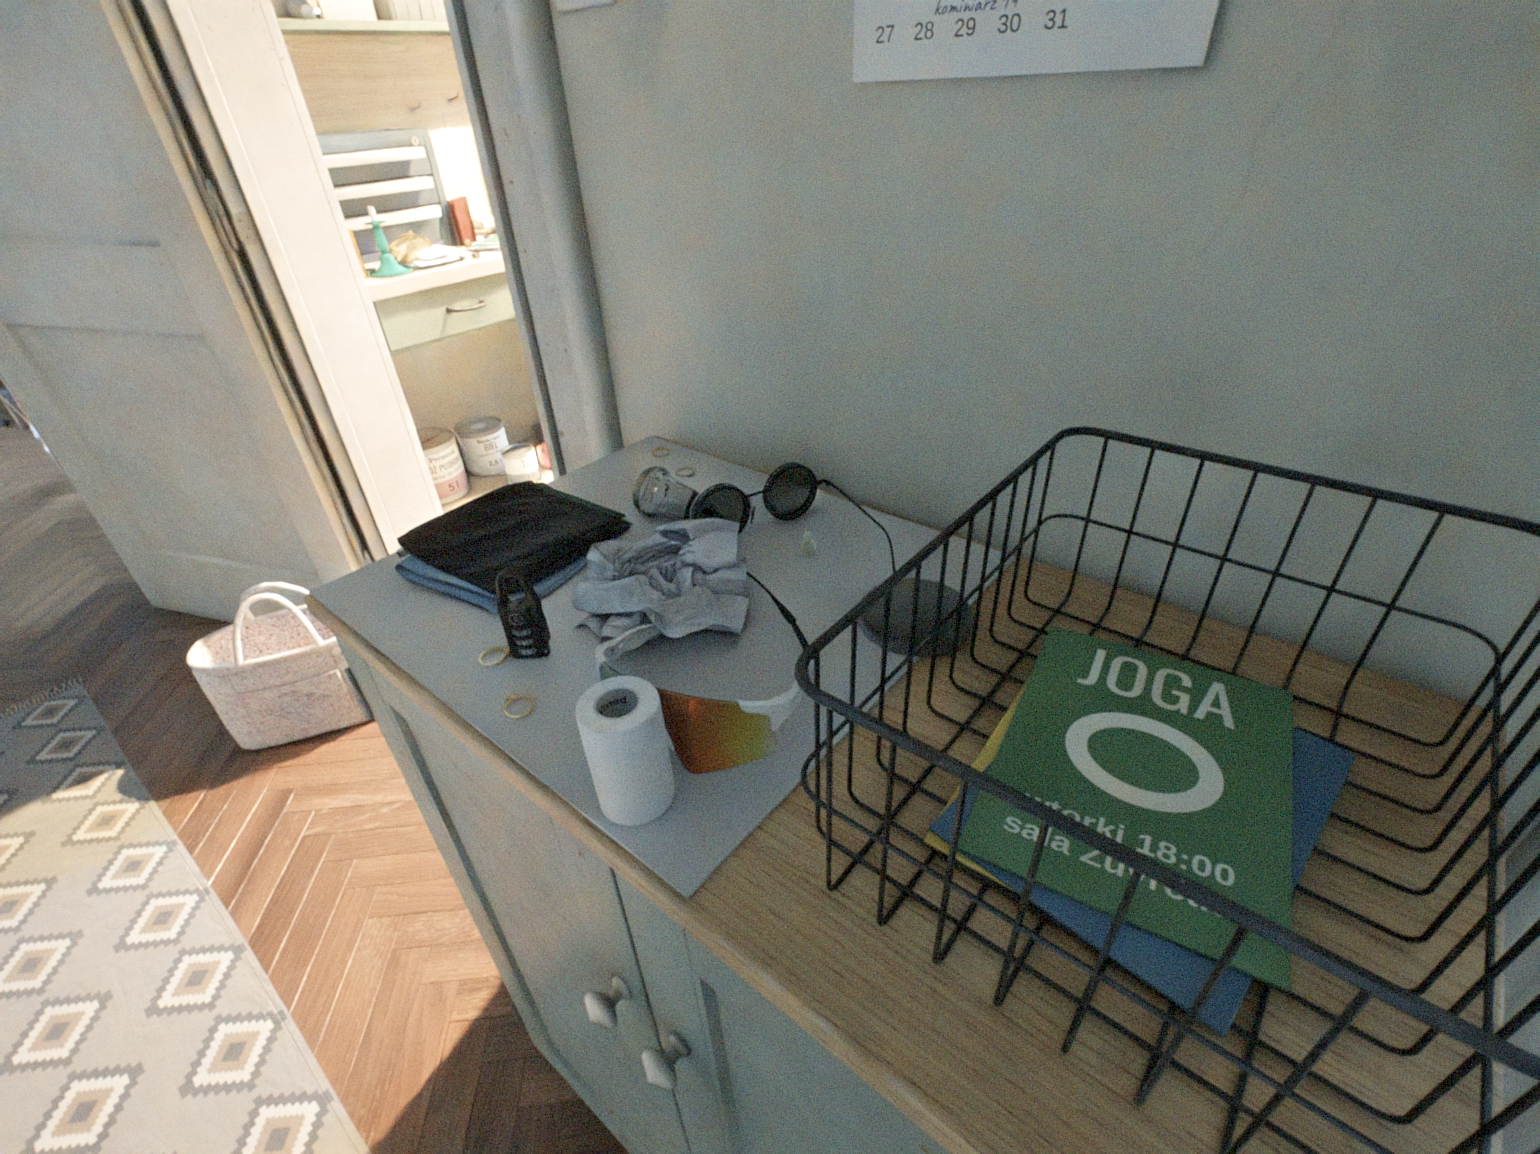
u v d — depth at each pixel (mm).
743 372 764
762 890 376
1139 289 493
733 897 373
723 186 672
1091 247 500
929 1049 311
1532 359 390
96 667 1993
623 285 821
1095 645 502
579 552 634
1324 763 414
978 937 345
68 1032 1195
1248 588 538
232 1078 1128
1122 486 563
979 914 360
